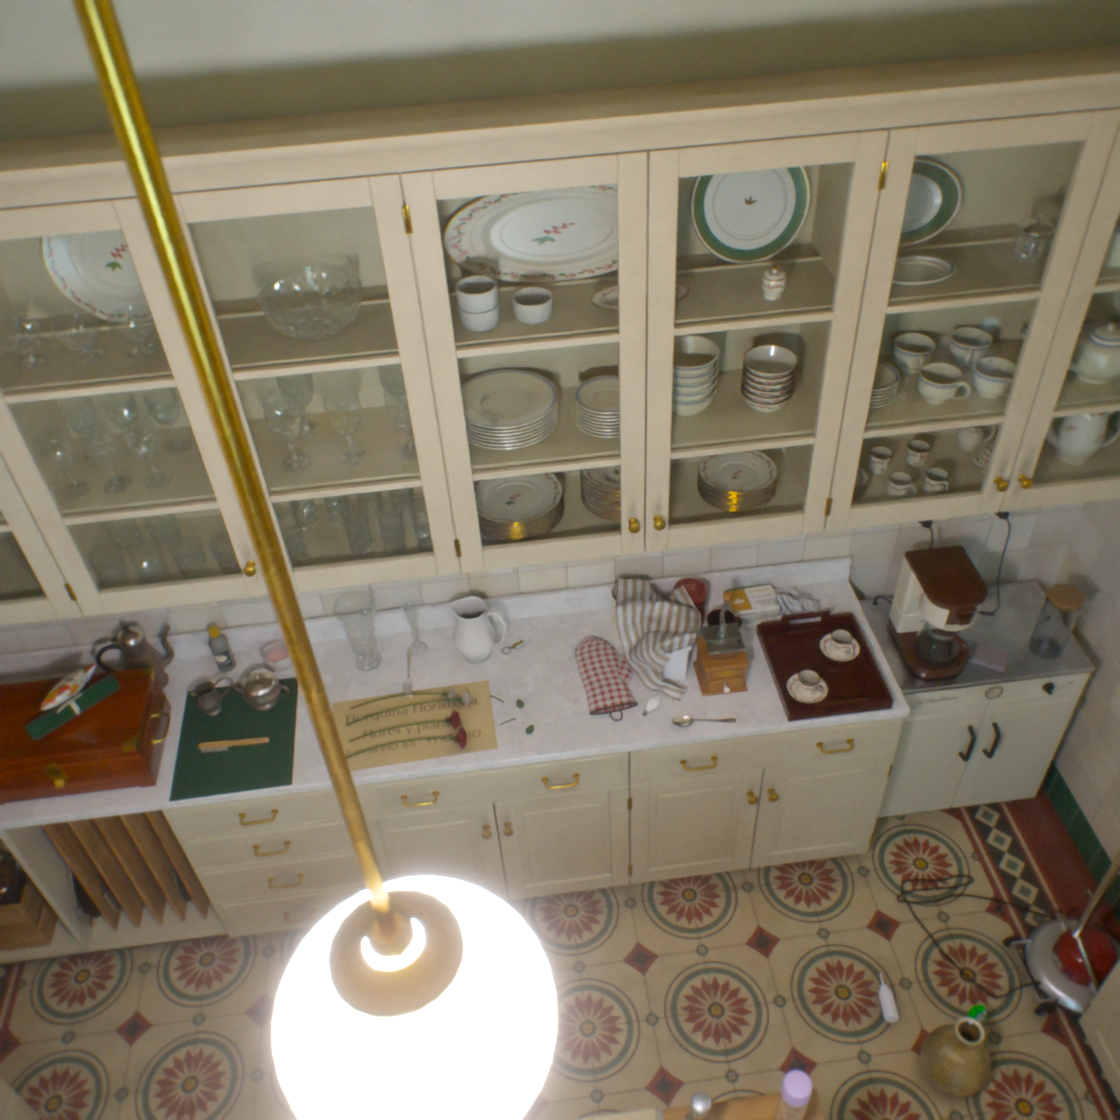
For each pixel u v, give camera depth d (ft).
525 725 9.806
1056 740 11.250
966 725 10.851
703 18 7.255
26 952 11.019
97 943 11.060
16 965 11.337
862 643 10.256
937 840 11.975
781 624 10.478
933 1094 9.963
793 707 9.792
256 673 9.892
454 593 10.629
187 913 11.272
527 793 9.951
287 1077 2.422
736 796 10.487
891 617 10.816
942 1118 9.803
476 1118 2.347
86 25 1.046
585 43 7.272
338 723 9.917
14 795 9.292
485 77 7.343
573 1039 10.492
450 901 2.590
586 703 9.970
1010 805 12.275
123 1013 10.892
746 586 10.928
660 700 9.849
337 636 10.696
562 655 10.440
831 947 11.086
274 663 10.337
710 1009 10.656
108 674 9.651
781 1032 10.454
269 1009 10.861
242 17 6.906
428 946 2.353
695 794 10.342
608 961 11.079
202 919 11.212
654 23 7.239
